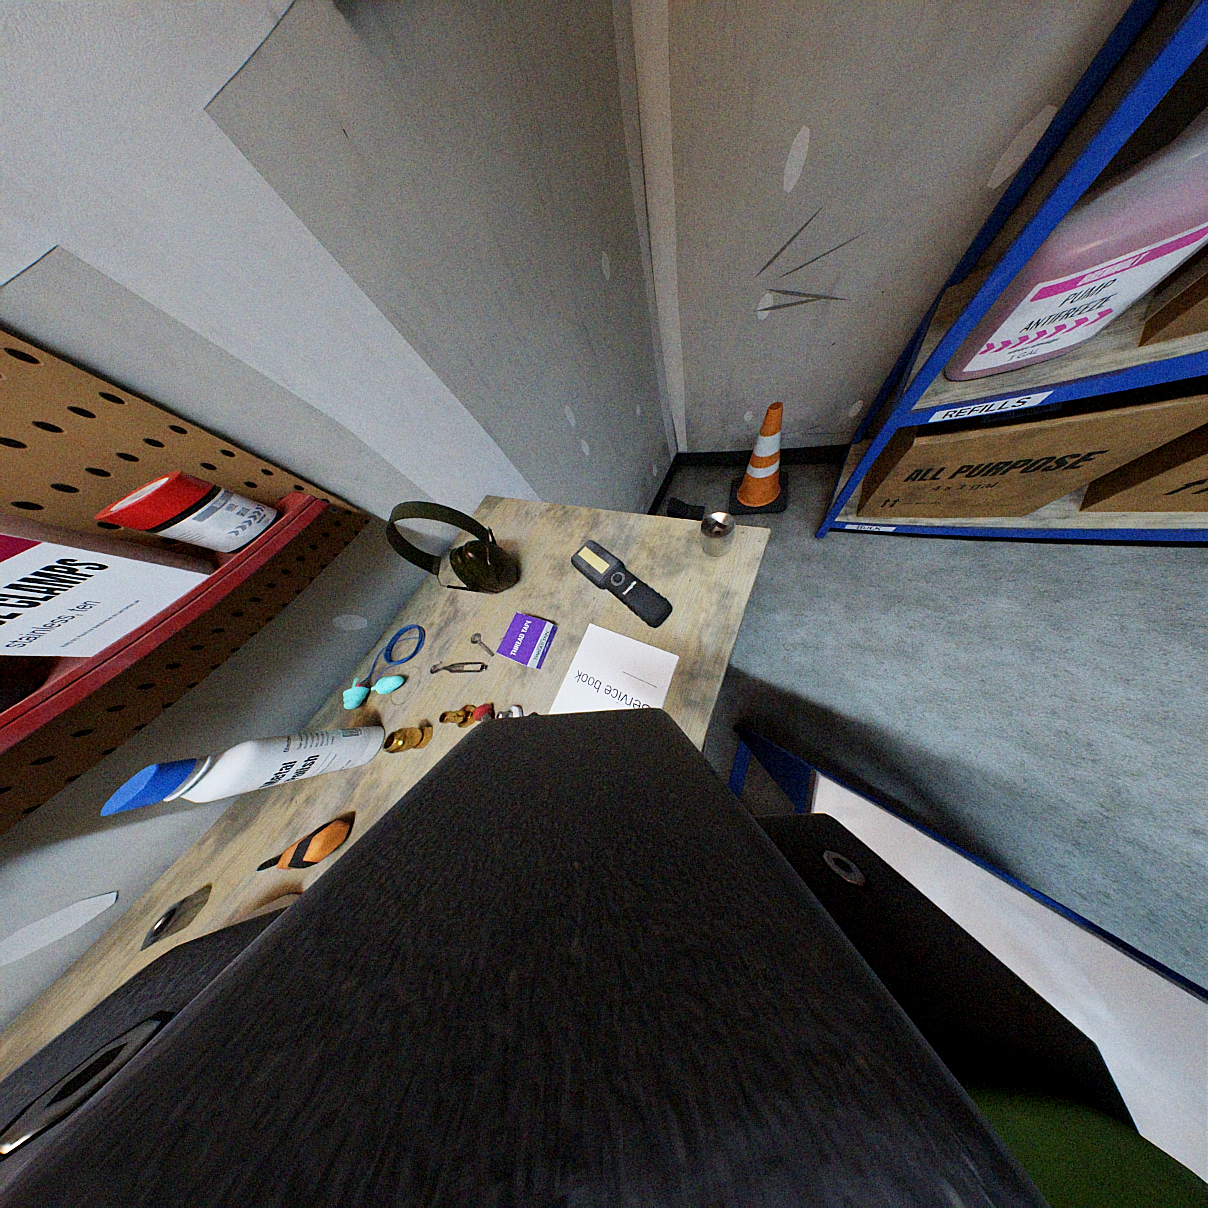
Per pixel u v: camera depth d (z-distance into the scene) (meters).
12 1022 0.444
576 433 0.874
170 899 0.443
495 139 0.561
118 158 0.342
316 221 0.417
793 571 1.150
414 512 0.326
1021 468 0.780
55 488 0.329
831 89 0.716
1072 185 0.485
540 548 0.494
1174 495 0.784
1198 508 0.795
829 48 0.696
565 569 0.445
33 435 0.320
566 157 0.672
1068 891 0.701
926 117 0.708
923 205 0.768
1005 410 0.670
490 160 0.558
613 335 0.908
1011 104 0.689
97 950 0.448
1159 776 0.730
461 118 0.521
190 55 0.364
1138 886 0.690
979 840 0.745
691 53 0.748
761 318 0.985
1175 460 0.753
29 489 0.323
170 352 0.361
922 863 0.181
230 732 0.461
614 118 0.758
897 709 0.867
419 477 0.546
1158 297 0.626
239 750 0.333
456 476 0.601
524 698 0.366
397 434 0.506
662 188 0.875
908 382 0.740
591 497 1.028
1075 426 0.697
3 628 0.289
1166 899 0.682
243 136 0.382
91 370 0.340
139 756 0.418
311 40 0.413
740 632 1.122
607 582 0.363
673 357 1.187
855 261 0.843
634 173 0.841
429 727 0.401
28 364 0.315
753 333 1.023
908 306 0.876
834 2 0.674
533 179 0.621
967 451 0.771
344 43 0.431
